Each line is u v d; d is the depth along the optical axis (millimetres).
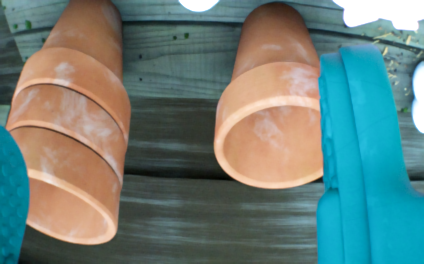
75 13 274
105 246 388
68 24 265
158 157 440
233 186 415
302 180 309
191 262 384
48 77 223
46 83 223
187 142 448
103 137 235
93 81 239
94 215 279
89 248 386
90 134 225
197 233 395
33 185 271
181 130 453
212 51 350
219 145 271
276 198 409
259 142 324
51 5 303
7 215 82
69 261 380
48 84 224
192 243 391
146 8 312
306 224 398
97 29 272
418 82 319
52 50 235
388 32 311
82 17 271
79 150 216
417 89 322
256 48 272
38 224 270
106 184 230
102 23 280
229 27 329
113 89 254
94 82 239
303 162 311
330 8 301
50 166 199
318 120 303
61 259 380
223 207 406
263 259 385
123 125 262
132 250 387
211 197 410
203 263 384
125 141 273
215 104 466
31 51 348
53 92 220
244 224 399
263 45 270
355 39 327
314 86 236
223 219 401
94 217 279
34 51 348
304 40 277
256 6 306
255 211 404
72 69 231
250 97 239
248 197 410
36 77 224
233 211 404
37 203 273
